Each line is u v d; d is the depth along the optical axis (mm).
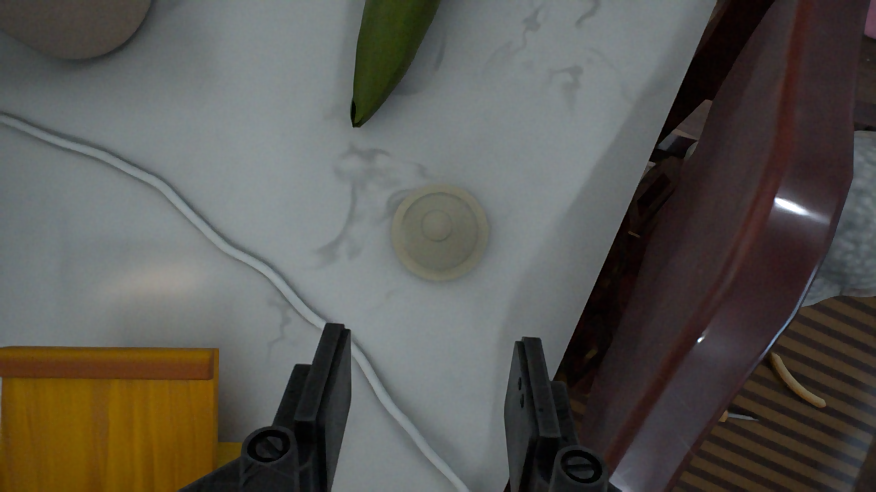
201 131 283
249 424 274
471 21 282
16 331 281
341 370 152
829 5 209
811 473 666
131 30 277
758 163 185
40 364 227
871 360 673
